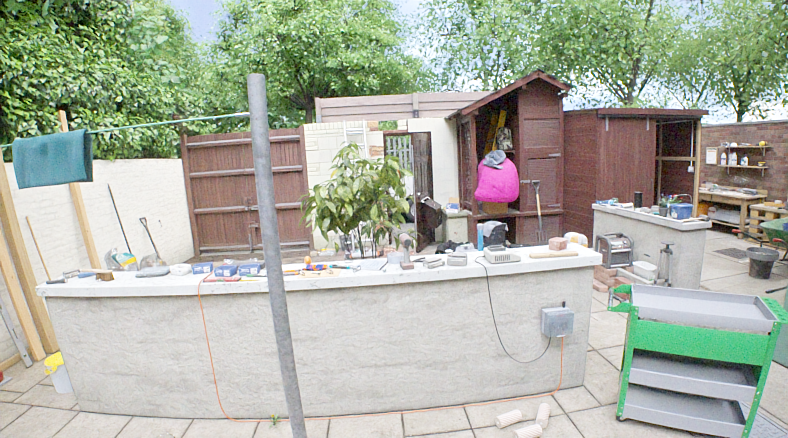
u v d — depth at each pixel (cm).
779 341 197.4
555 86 519.1
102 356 190.1
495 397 213.0
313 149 598.6
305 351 198.7
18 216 265.1
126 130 412.1
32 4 339.7
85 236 340.0
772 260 328.9
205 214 607.7
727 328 141.6
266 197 80.2
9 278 236.6
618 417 180.1
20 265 248.2
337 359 200.8
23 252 252.6
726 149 563.5
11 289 236.4
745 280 345.1
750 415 136.2
